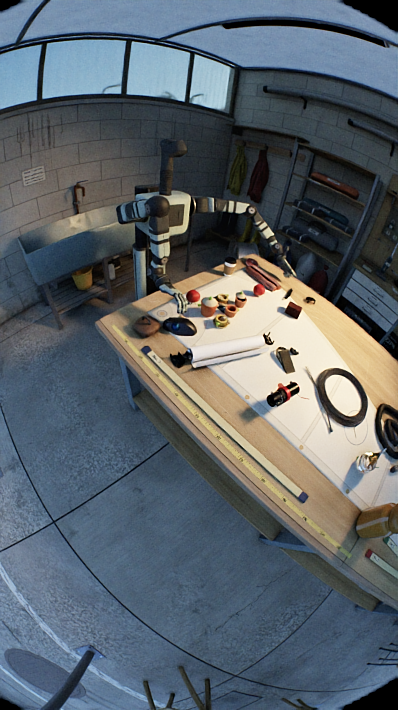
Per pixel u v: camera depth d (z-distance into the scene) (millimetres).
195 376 811
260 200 2529
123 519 1089
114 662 354
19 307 2027
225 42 542
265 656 391
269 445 667
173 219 1031
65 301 1938
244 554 979
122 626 599
